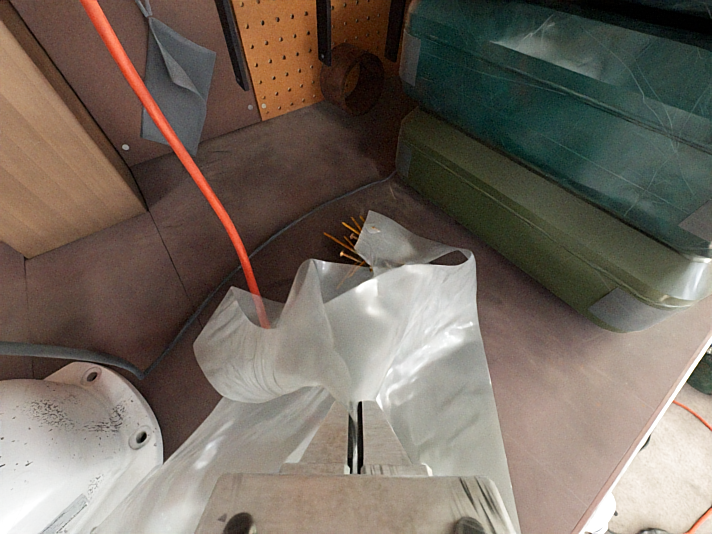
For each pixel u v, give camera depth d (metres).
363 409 0.119
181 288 0.331
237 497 0.066
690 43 0.163
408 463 0.096
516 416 0.253
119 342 0.294
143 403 0.253
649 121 0.177
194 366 0.279
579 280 0.270
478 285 0.331
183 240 0.373
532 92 0.221
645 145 0.184
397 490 0.068
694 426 1.058
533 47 0.210
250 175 0.449
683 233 0.189
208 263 0.351
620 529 0.896
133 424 0.241
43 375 0.275
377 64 0.499
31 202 0.325
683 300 0.221
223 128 0.510
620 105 0.184
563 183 0.241
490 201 0.307
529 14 0.212
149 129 0.444
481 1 0.233
